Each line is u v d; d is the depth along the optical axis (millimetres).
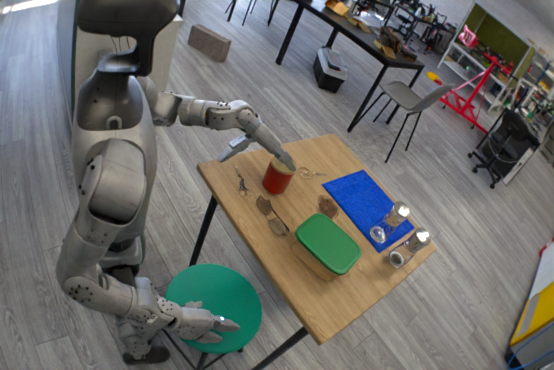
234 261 1643
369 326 1622
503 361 1667
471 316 1879
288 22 4476
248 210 914
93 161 374
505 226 2842
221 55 2904
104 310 472
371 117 3212
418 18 5661
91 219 368
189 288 998
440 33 7248
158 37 1641
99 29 315
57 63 2209
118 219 401
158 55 1734
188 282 1011
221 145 2188
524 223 3082
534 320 1603
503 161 3608
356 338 1550
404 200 2472
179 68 2676
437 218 2475
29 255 1213
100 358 1071
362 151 2720
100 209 371
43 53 2241
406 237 1057
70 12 1342
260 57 3302
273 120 2581
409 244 895
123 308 495
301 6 2853
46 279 1185
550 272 2023
